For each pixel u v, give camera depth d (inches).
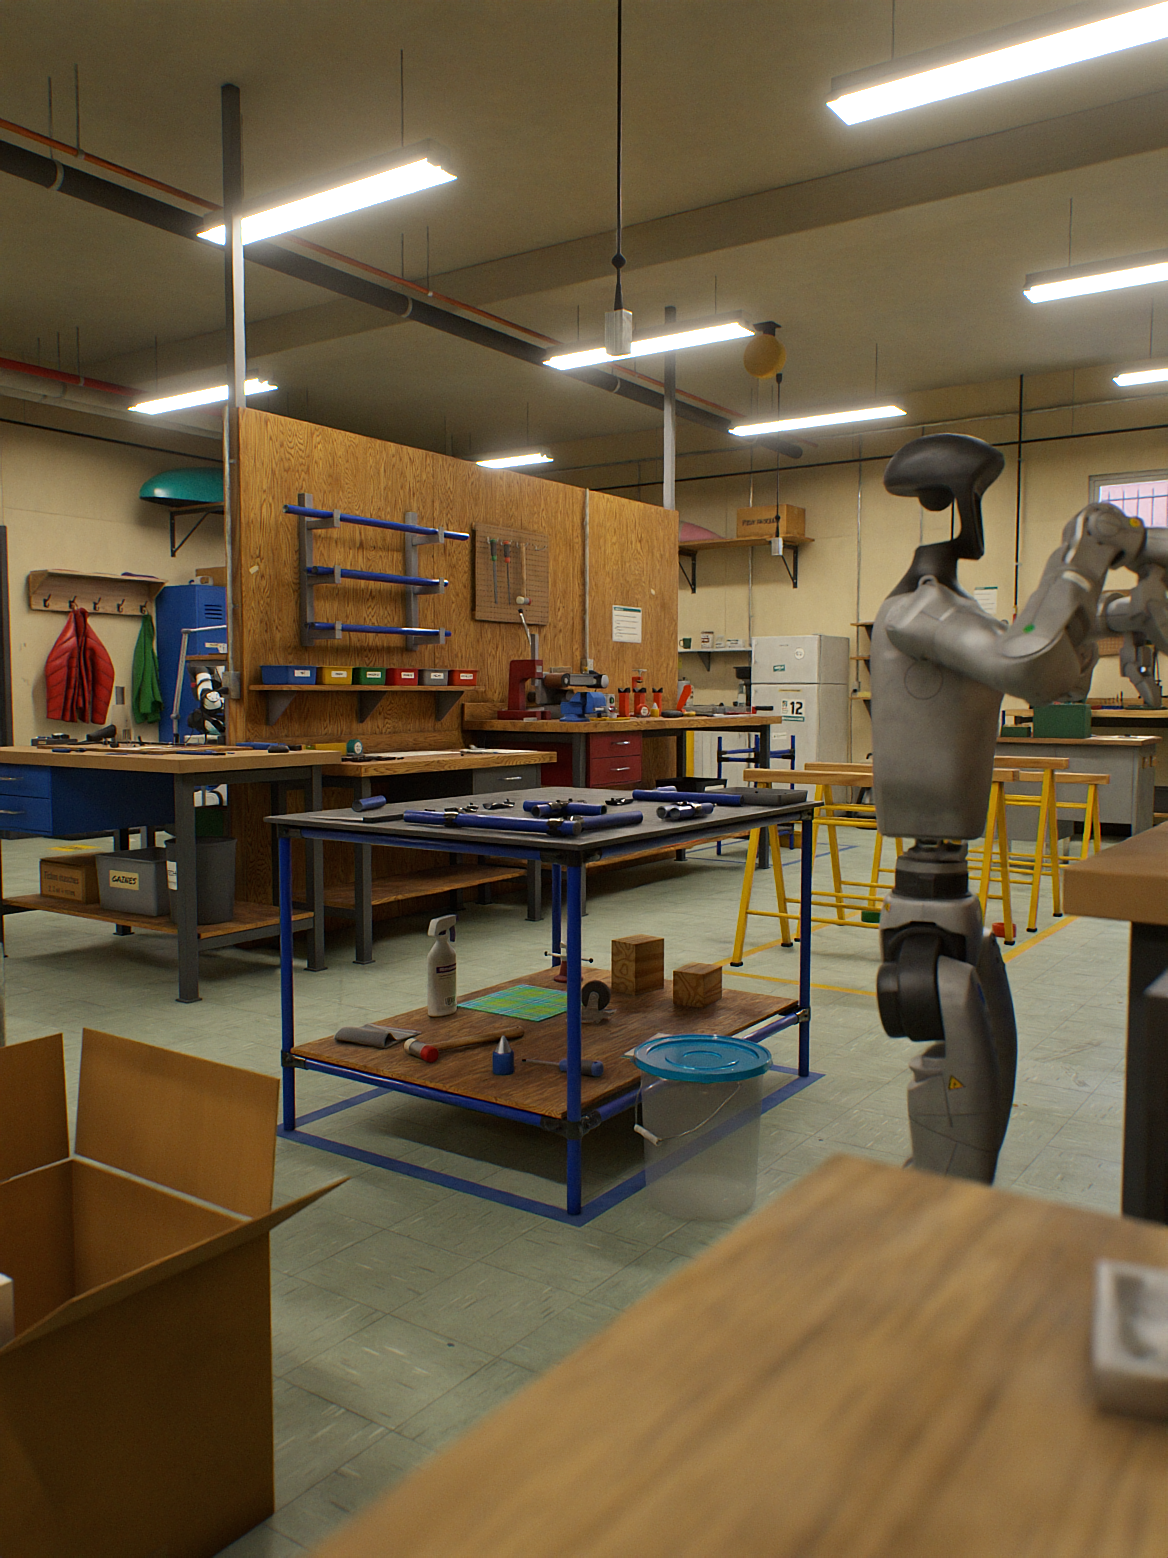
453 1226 91.97
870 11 162.94
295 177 215.71
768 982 169.57
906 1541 12.13
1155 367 279.10
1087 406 341.15
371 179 175.07
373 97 186.66
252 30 167.80
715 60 175.61
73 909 176.71
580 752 216.97
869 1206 20.05
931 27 166.83
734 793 123.41
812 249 226.34
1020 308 288.67
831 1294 17.11
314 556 198.41
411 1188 99.01
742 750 310.29
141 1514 53.44
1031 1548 12.04
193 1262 53.40
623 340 122.90
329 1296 81.29
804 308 288.87
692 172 213.43
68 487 341.26
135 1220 64.75
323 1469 63.20
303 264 219.43
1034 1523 12.40
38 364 332.57
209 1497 56.45
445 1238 89.95
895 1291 17.20
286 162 209.61
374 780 206.44
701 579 414.15
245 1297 57.71
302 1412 68.20
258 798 191.01
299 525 195.30
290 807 196.42
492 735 228.42
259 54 174.12
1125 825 342.29
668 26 166.67
